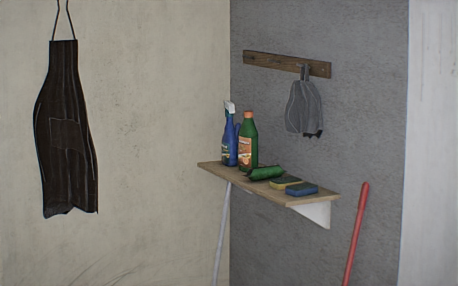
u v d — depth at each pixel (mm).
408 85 2518
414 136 2505
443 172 2382
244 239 3646
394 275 2630
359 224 2747
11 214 3349
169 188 3628
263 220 3470
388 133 2631
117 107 3481
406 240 2565
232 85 3663
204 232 3729
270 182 3036
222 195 3742
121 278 3589
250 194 3567
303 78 3032
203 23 3594
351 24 2786
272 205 3390
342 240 2916
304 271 3175
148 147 3562
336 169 2931
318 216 2958
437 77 2384
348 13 2797
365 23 2709
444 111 2364
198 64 3609
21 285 3403
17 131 3317
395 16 2554
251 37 3467
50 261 3444
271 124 3358
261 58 3359
